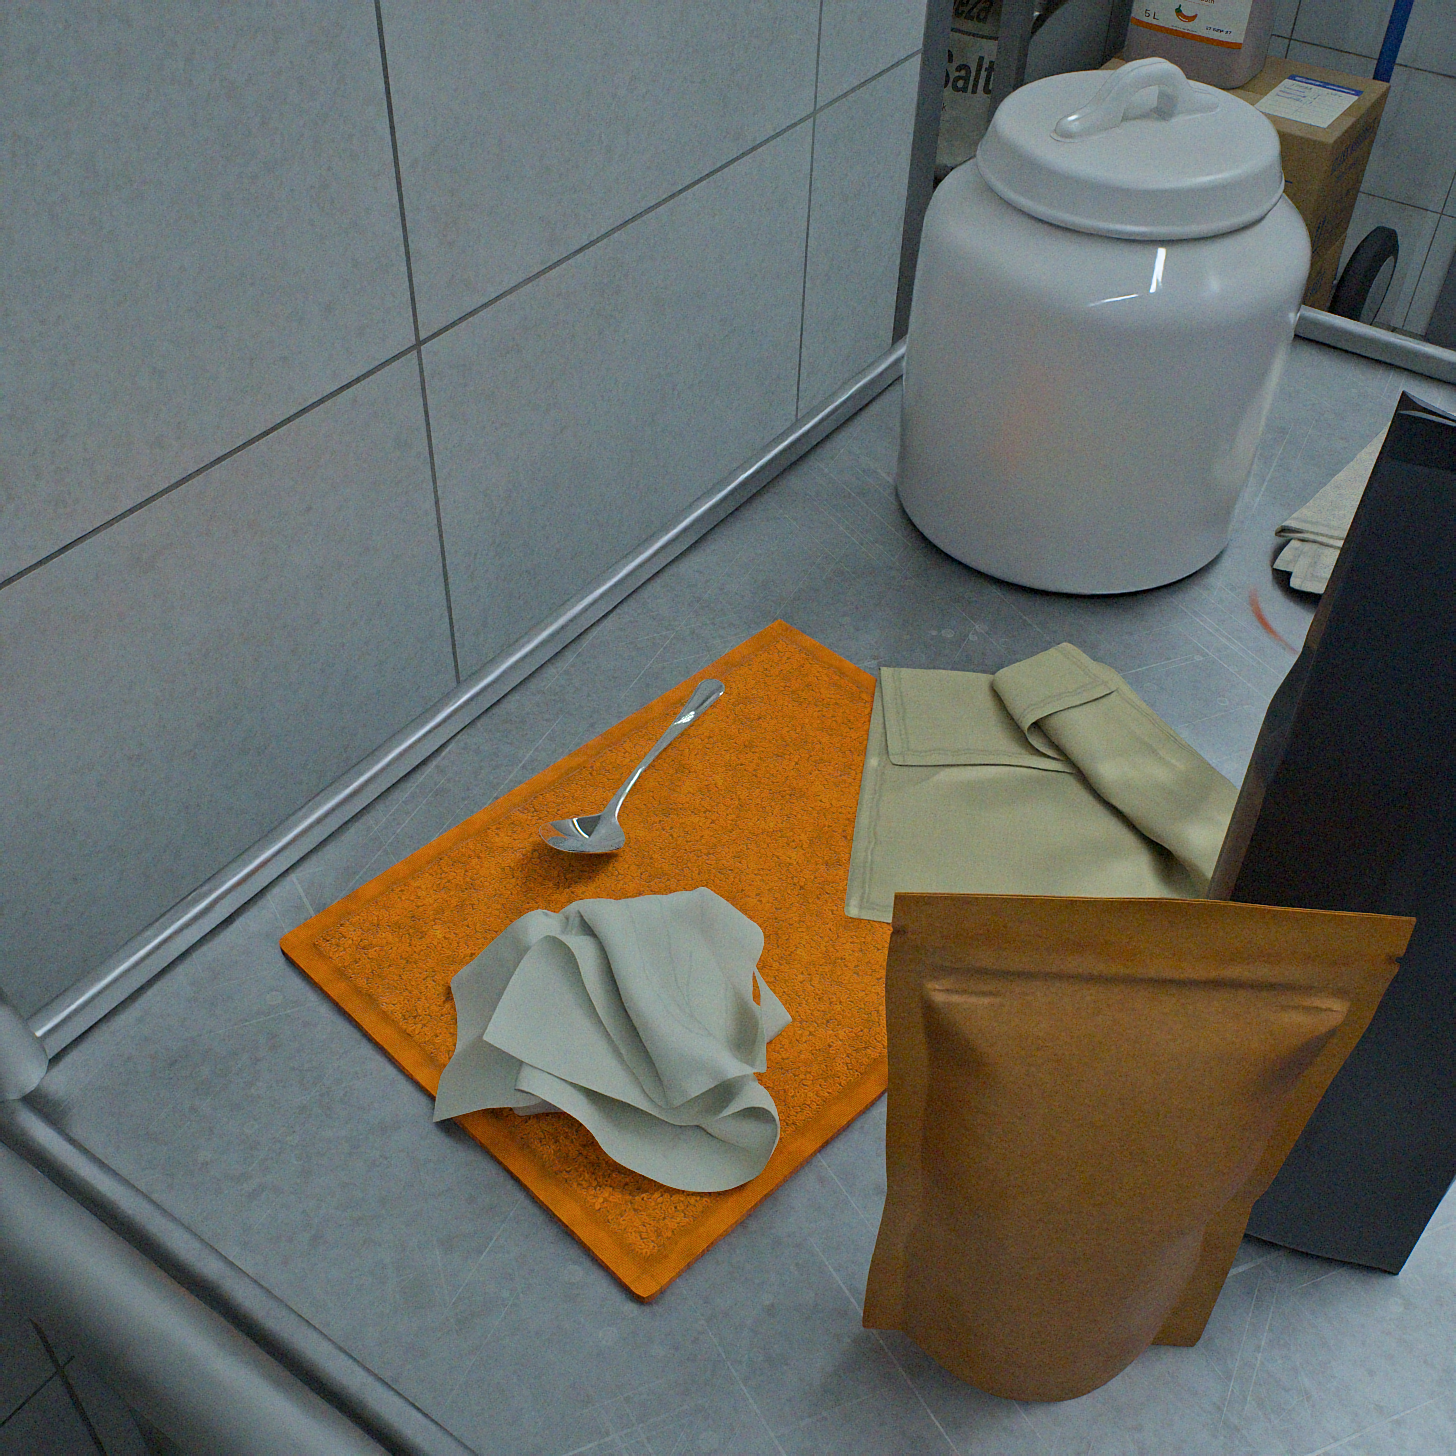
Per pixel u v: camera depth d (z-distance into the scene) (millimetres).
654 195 777
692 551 816
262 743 706
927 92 956
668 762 699
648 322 817
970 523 789
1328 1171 511
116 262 545
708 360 879
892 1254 489
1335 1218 523
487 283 704
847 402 897
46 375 541
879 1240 484
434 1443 475
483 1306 522
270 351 617
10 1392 750
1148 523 762
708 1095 556
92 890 658
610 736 711
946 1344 501
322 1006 607
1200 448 741
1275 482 871
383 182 629
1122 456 735
